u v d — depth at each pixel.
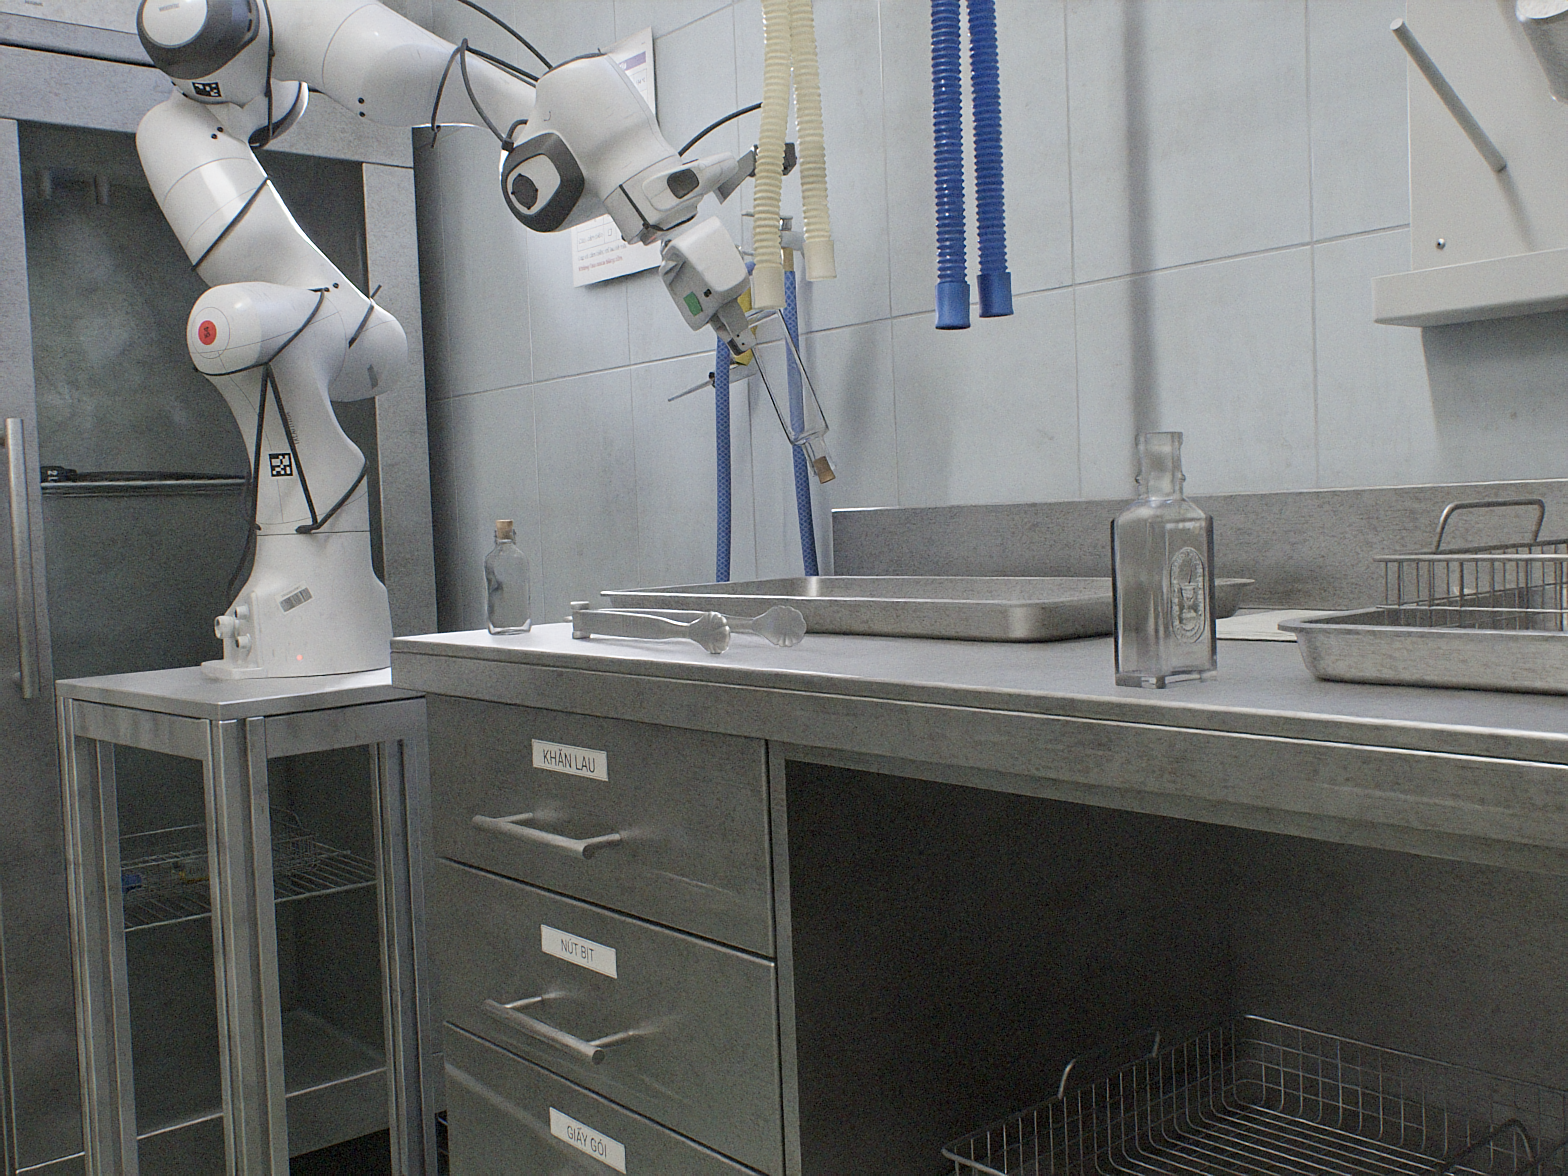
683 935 1.107
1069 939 1.189
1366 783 0.654
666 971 1.124
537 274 2.195
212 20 1.518
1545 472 1.130
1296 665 0.862
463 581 2.423
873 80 1.645
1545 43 0.946
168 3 1.514
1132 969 1.239
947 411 1.591
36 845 1.945
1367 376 1.232
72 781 1.569
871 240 1.663
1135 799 0.786
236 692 1.388
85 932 1.572
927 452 1.617
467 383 2.373
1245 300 1.313
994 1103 1.136
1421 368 1.197
